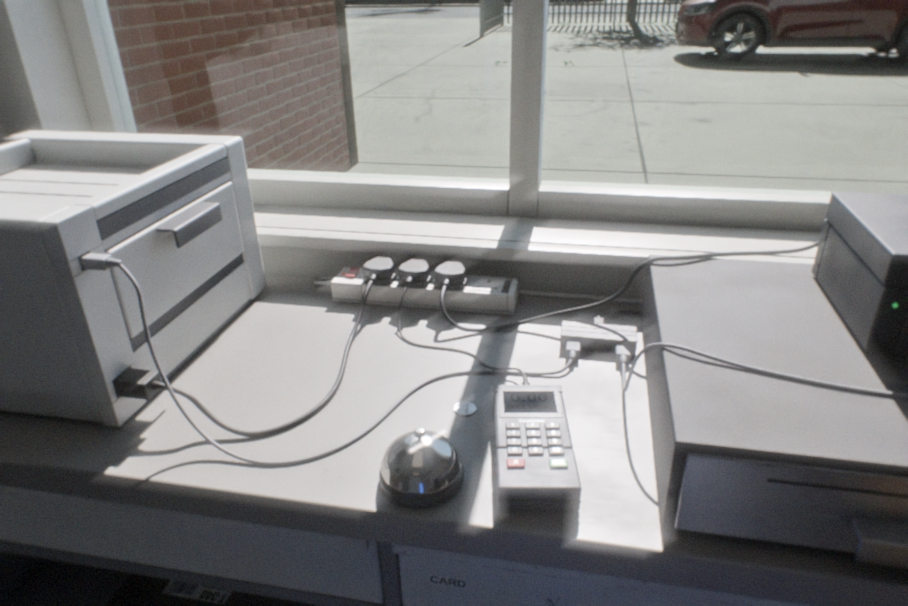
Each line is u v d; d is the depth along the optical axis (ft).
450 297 3.213
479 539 2.006
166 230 2.530
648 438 2.341
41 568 3.597
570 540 1.937
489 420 2.453
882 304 2.071
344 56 16.328
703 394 1.985
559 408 2.343
